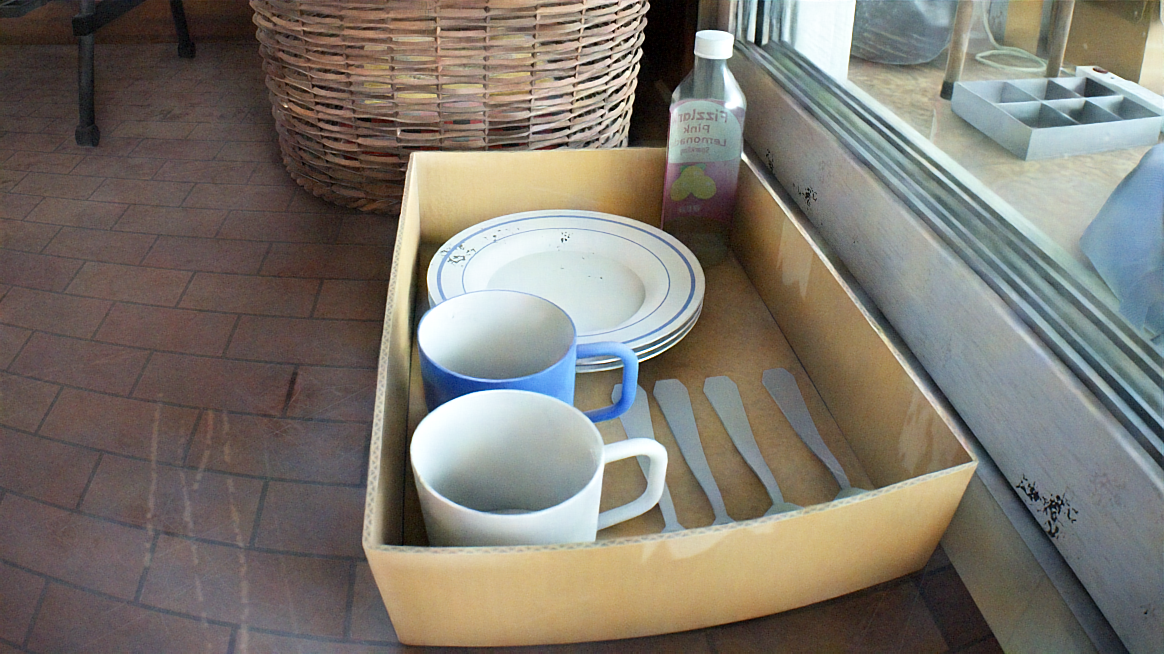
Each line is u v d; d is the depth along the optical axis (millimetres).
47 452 331
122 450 355
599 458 298
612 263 591
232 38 1217
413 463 280
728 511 359
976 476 351
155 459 356
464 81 645
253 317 518
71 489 310
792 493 369
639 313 514
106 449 352
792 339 509
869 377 392
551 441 335
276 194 716
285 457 383
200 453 371
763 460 391
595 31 675
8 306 462
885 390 372
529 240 606
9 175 678
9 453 317
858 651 256
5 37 1152
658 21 1124
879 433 371
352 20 620
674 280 545
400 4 607
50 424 356
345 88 644
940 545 316
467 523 259
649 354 476
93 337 455
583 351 384
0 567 230
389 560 242
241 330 500
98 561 266
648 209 660
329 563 310
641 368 489
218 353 469
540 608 261
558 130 794
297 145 710
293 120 696
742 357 499
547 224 624
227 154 796
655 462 318
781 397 452
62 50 1144
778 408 444
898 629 265
